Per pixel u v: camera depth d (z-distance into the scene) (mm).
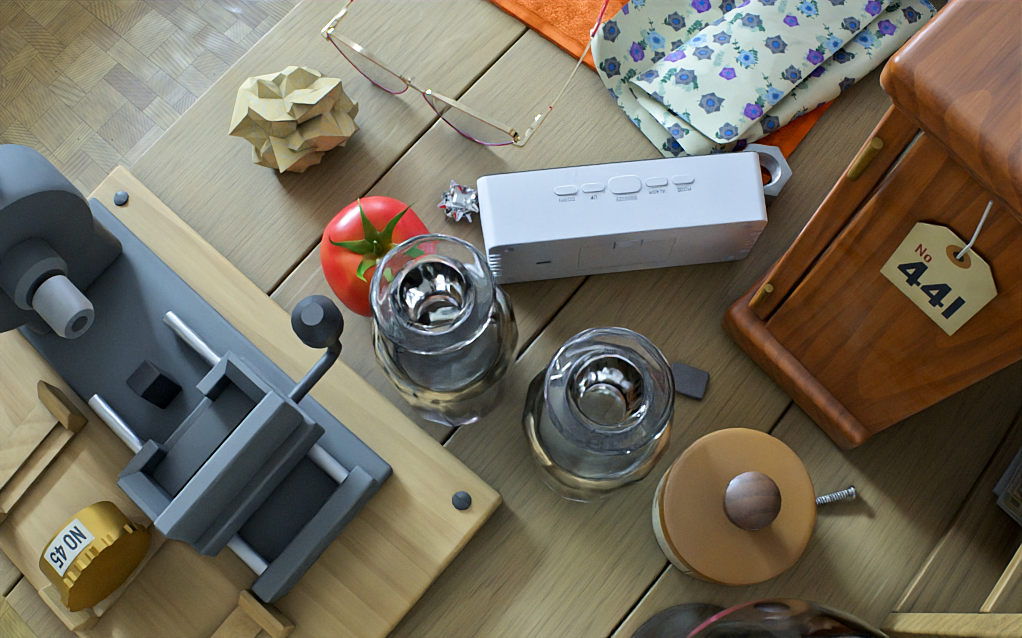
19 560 439
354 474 424
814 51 497
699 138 487
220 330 463
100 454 455
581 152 512
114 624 430
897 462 457
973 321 295
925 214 277
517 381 476
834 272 351
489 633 440
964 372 321
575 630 440
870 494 453
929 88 227
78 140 1379
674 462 418
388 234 441
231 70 536
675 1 526
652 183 441
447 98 482
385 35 539
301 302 385
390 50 535
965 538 437
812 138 511
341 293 452
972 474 454
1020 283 260
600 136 515
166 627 429
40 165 401
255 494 408
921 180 267
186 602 432
